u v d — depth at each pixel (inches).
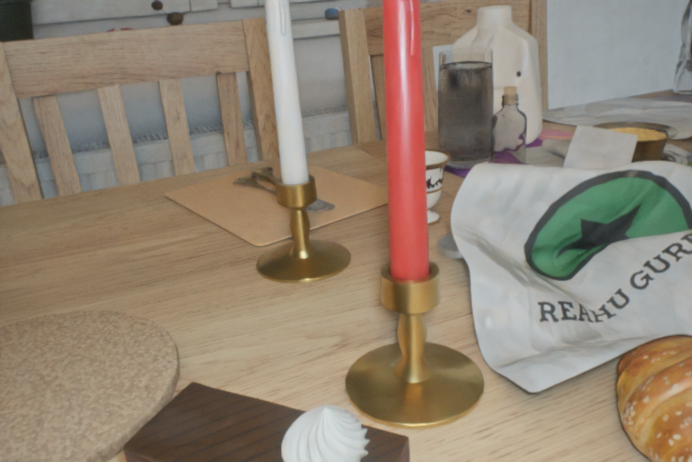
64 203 29.46
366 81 41.71
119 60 36.33
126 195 29.96
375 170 30.97
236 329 17.62
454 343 16.21
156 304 19.35
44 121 35.66
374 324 17.36
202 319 18.28
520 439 12.77
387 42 11.59
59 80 35.17
